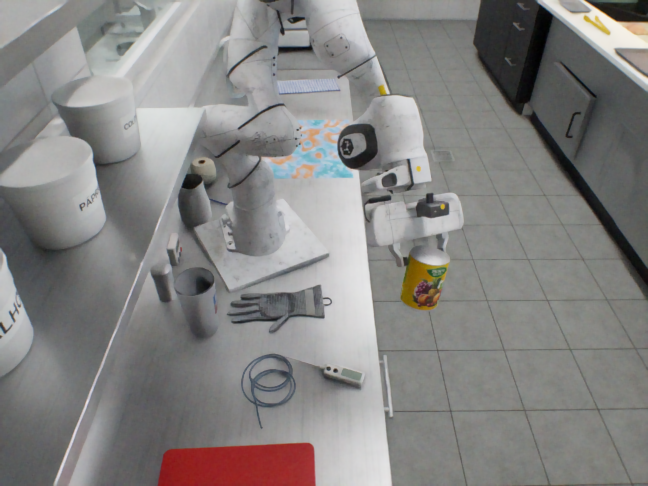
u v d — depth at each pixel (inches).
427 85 174.14
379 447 36.69
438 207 34.04
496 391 80.44
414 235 36.42
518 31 149.96
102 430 37.77
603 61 109.84
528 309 93.96
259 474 34.61
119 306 23.28
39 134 33.57
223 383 40.98
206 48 83.20
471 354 86.10
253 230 50.54
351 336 44.68
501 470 70.52
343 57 38.60
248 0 41.68
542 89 141.00
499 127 150.03
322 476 35.07
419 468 70.88
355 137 37.21
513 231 111.88
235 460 35.38
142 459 36.03
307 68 93.38
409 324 91.35
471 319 92.17
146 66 57.99
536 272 101.67
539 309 93.94
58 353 21.20
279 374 41.63
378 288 98.44
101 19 63.51
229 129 43.82
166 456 35.61
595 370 83.33
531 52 143.66
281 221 52.94
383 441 37.05
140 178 31.68
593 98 112.99
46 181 23.50
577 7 124.75
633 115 99.32
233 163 46.08
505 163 134.17
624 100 102.28
